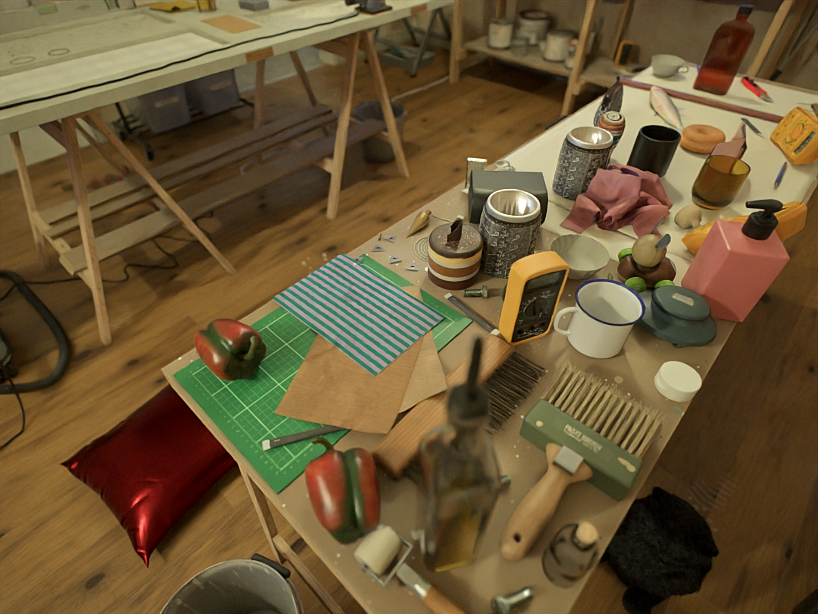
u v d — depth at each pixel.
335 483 0.455
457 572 0.463
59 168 2.521
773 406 1.454
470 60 3.738
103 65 1.350
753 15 2.530
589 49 3.004
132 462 1.212
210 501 1.249
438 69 3.593
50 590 1.102
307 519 0.500
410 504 0.511
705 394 1.486
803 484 1.279
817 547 1.165
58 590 1.102
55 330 1.645
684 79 1.408
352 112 3.030
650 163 0.945
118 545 1.172
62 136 1.289
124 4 1.748
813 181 0.990
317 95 3.233
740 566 1.135
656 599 1.050
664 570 1.001
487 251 0.749
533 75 3.497
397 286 0.756
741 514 1.222
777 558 1.147
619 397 0.608
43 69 1.328
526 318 0.637
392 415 0.578
